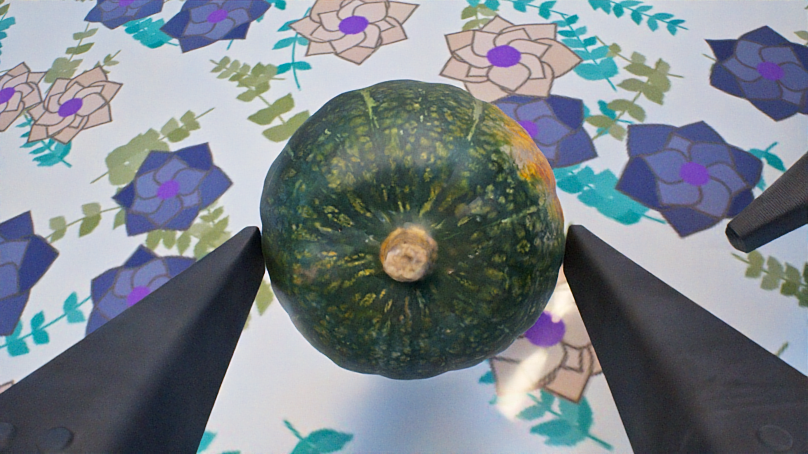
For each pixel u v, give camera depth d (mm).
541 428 217
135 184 306
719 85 306
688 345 92
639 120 297
